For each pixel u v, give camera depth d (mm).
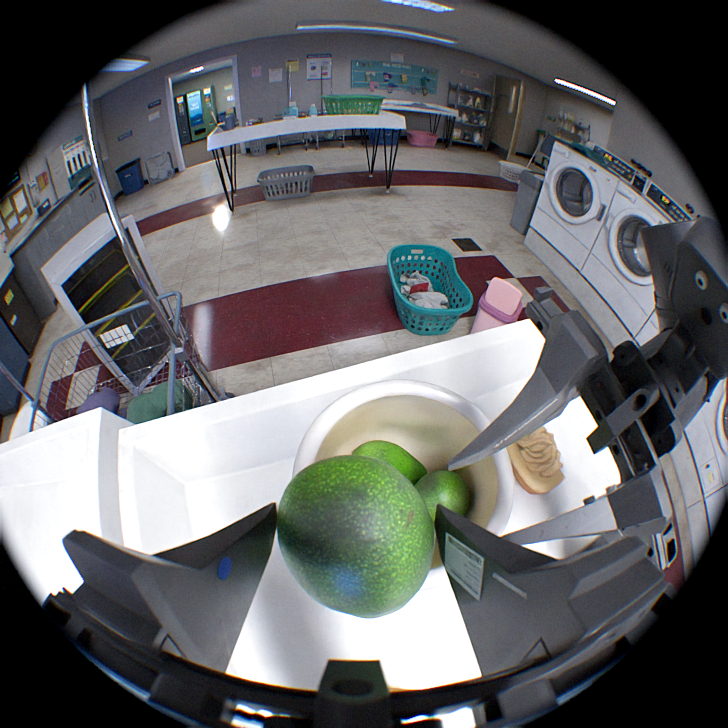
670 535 58
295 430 388
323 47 2786
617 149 1386
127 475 295
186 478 369
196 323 1708
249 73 2905
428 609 286
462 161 4018
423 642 257
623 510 71
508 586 55
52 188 1685
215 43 1903
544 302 148
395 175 3249
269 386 1458
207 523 343
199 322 1713
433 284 1930
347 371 396
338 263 2047
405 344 1626
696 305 50
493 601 60
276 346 1605
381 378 394
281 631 265
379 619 280
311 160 3653
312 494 94
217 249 2202
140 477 307
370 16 1603
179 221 2613
